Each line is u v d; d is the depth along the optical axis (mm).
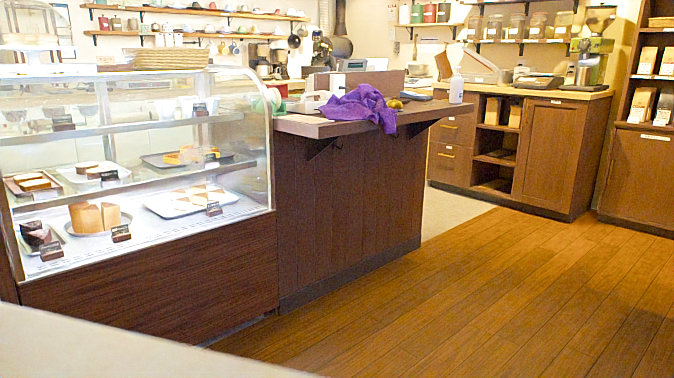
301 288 2074
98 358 334
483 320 2004
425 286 2286
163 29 3585
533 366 1717
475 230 2999
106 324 1453
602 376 1668
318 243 2086
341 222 2167
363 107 1738
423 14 4079
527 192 3263
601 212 3122
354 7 4720
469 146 3516
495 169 3849
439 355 1773
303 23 4628
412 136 2379
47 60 3151
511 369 1699
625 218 3022
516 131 3220
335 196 2095
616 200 3042
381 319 2004
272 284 1930
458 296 2197
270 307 1952
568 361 1746
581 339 1880
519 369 1700
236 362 332
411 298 2175
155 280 1540
